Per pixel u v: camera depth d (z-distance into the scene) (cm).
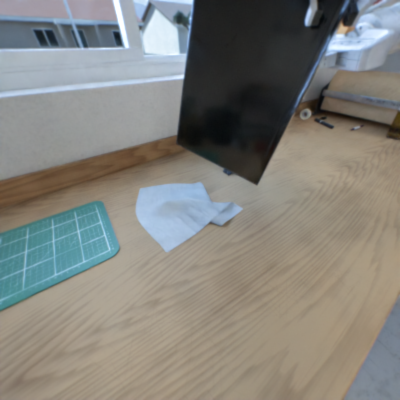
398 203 52.2
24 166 51.3
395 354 42.3
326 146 80.6
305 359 26.5
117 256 39.2
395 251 40.2
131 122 61.9
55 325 29.7
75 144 55.7
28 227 45.0
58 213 48.7
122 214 48.8
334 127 98.6
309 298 32.8
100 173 61.6
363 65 32.3
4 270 36.5
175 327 29.5
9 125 45.6
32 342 28.0
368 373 39.9
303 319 30.3
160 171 65.0
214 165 68.2
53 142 52.4
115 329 29.3
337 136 89.2
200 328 29.4
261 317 30.6
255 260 38.5
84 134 55.8
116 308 31.6
